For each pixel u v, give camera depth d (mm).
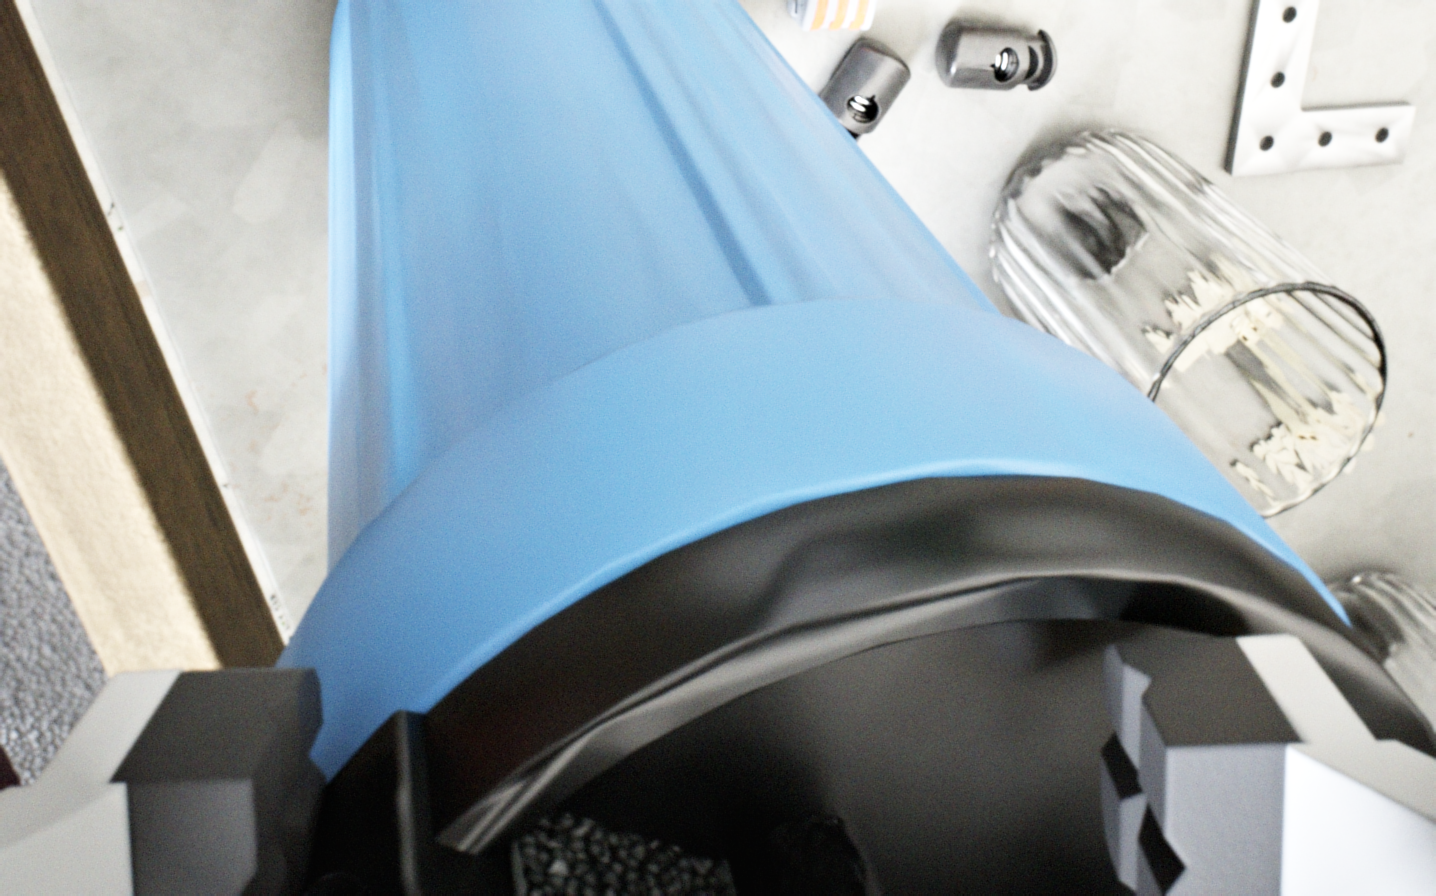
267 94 371
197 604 559
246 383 395
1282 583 129
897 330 147
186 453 601
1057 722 130
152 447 558
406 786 112
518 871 110
